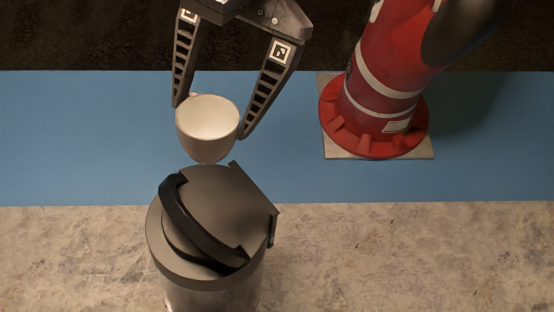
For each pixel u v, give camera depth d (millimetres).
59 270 1008
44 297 984
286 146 1157
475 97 1241
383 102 1050
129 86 1212
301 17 577
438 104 1227
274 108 1202
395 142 1140
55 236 1039
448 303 1011
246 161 1136
